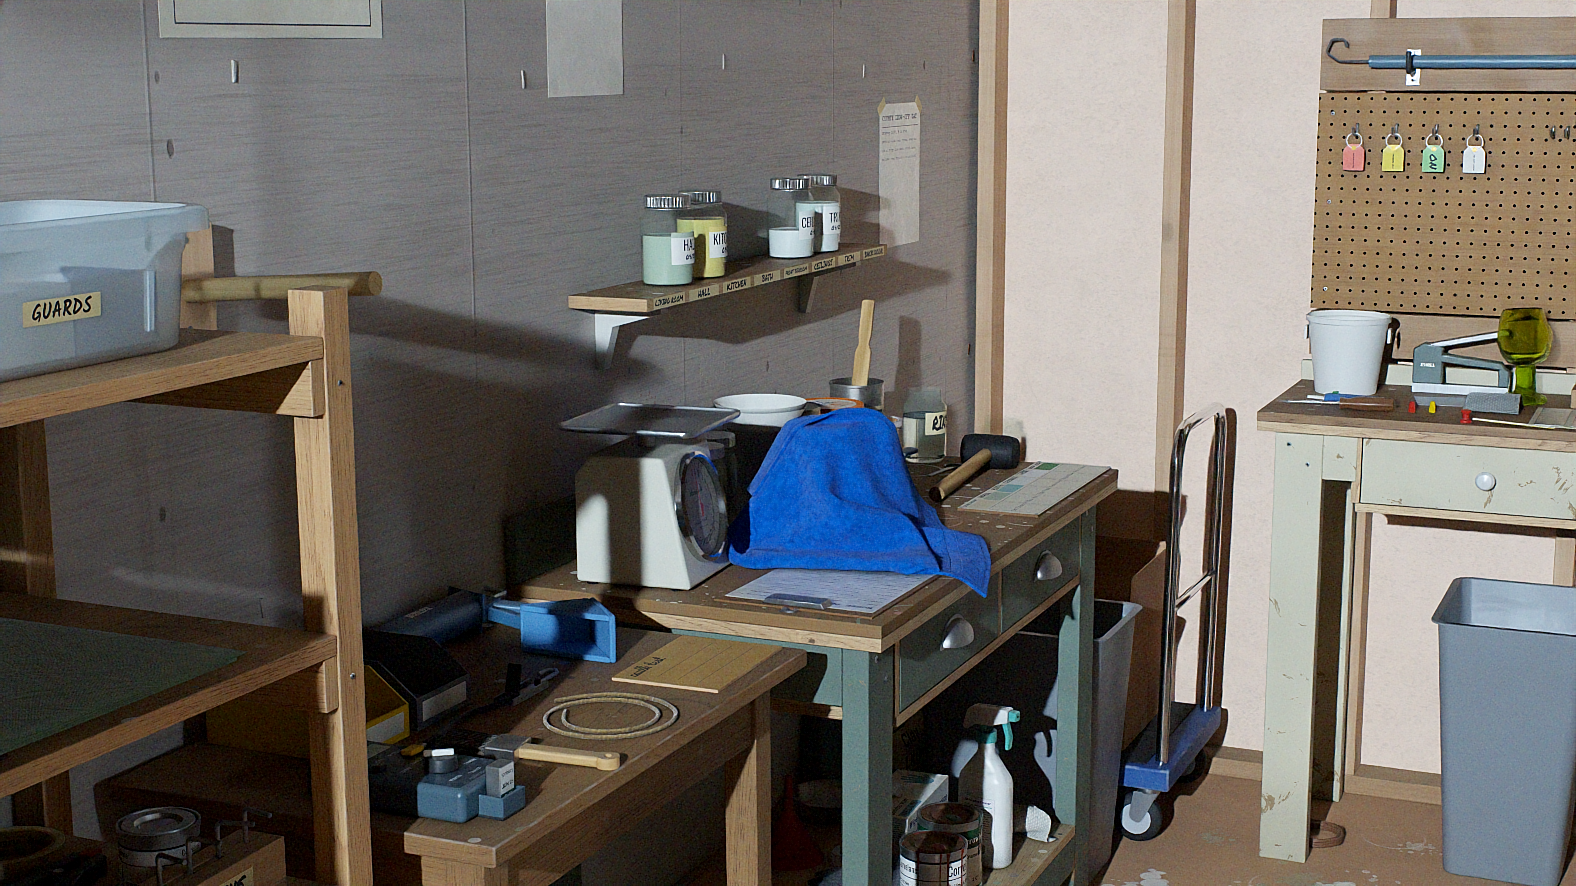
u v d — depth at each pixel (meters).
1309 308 4.412
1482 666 3.907
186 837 1.894
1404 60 4.110
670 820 3.467
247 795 2.161
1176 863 4.085
